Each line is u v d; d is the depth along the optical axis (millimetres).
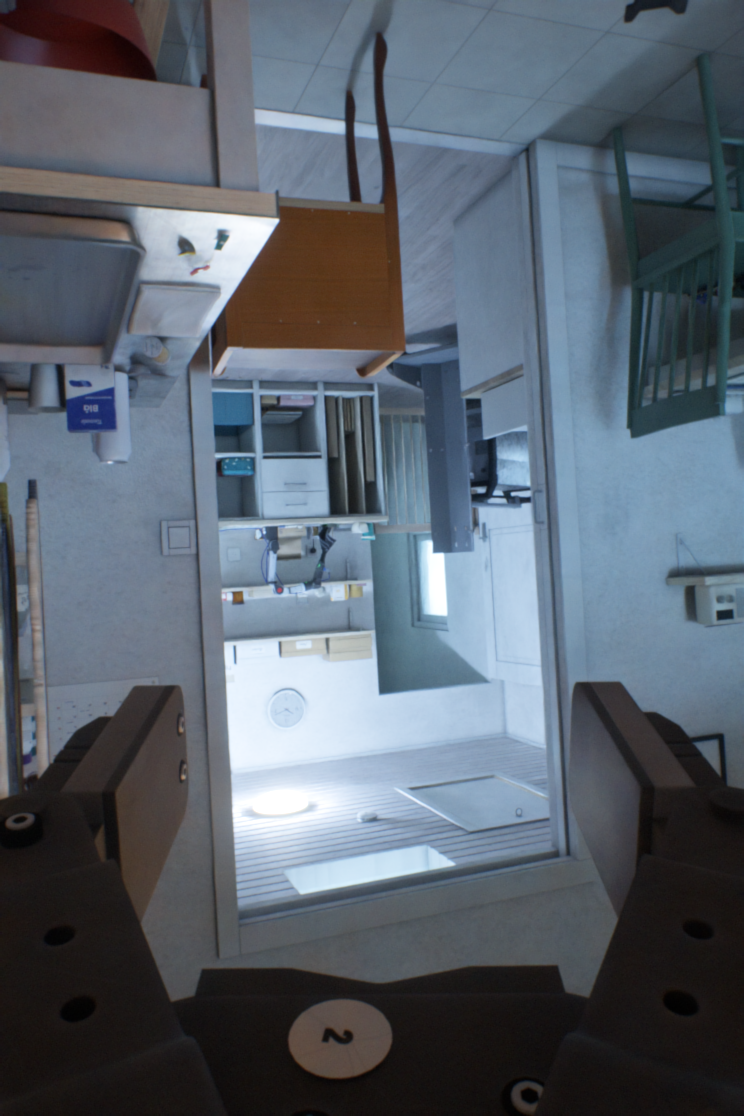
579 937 2523
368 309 1965
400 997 73
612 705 129
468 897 2390
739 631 2767
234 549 5952
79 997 64
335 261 1946
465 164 2702
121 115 972
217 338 2088
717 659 2733
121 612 2114
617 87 2305
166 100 990
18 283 1172
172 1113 51
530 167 2594
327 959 2260
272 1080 64
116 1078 54
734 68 2245
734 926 71
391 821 4578
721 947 69
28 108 939
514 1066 65
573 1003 72
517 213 2675
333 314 1940
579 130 2527
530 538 5976
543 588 2630
